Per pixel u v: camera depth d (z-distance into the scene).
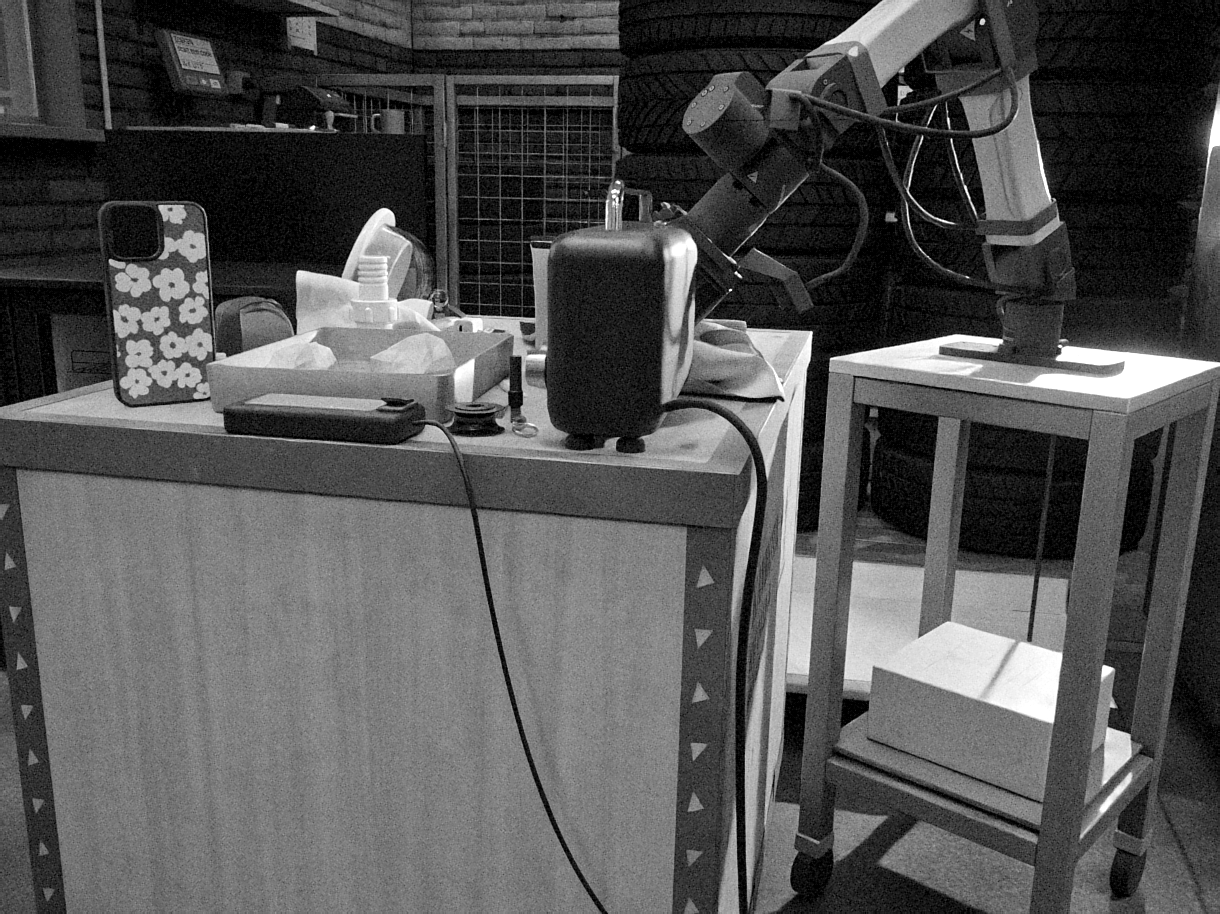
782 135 1.018
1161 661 1.406
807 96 0.987
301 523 0.846
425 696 0.858
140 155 2.319
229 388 0.903
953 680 1.372
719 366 1.030
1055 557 2.413
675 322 0.844
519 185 4.402
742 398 1.030
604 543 0.795
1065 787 1.204
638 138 2.441
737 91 0.972
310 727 0.888
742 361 1.028
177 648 0.899
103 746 0.939
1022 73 1.155
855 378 1.290
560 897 0.873
